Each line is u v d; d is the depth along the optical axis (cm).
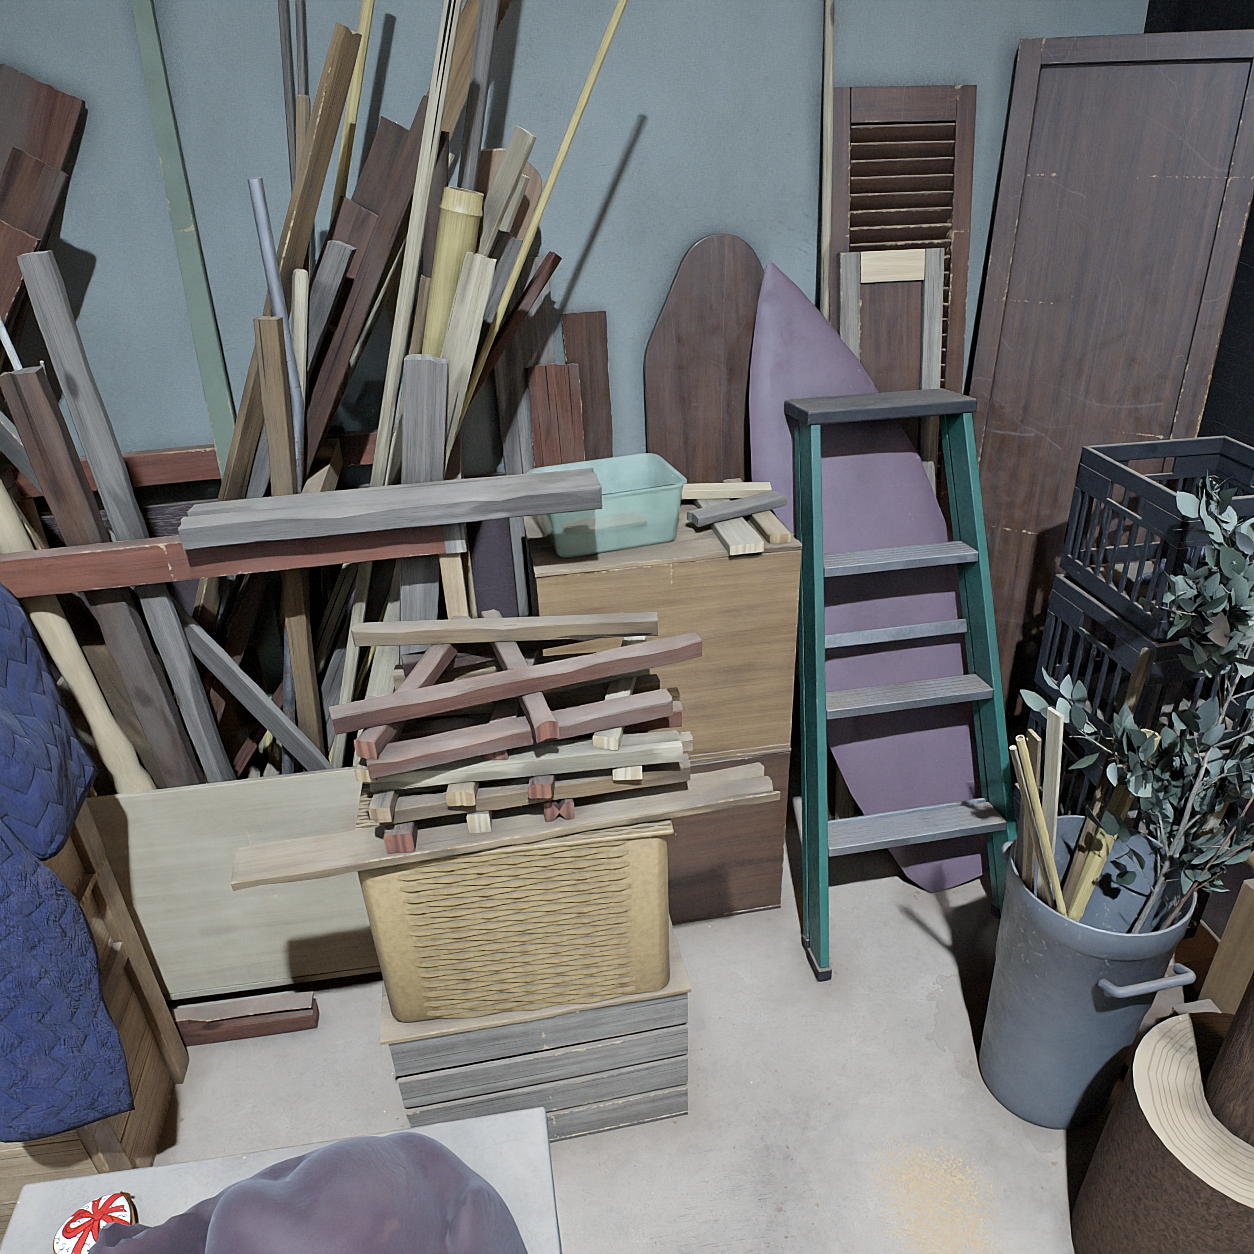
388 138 166.5
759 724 203.3
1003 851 178.0
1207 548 148.5
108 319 194.9
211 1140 180.9
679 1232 163.0
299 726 191.3
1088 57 189.3
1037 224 205.7
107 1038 138.3
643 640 164.8
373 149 167.8
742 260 208.5
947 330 215.9
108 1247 54.7
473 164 162.5
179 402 205.2
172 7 171.5
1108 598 182.7
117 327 195.9
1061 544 225.4
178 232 182.1
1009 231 207.8
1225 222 186.5
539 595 180.4
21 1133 128.3
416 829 143.1
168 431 207.6
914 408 197.7
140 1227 61.7
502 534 230.8
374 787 137.8
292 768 199.7
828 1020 201.2
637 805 148.1
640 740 142.8
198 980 201.9
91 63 173.3
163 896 189.9
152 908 190.9
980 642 209.9
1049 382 215.1
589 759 140.0
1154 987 148.0
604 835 145.2
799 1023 200.9
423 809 139.9
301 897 195.6
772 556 184.6
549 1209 74.1
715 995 208.4
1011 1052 173.7
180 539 157.6
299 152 157.9
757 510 194.1
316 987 214.0
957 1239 159.2
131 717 187.9
